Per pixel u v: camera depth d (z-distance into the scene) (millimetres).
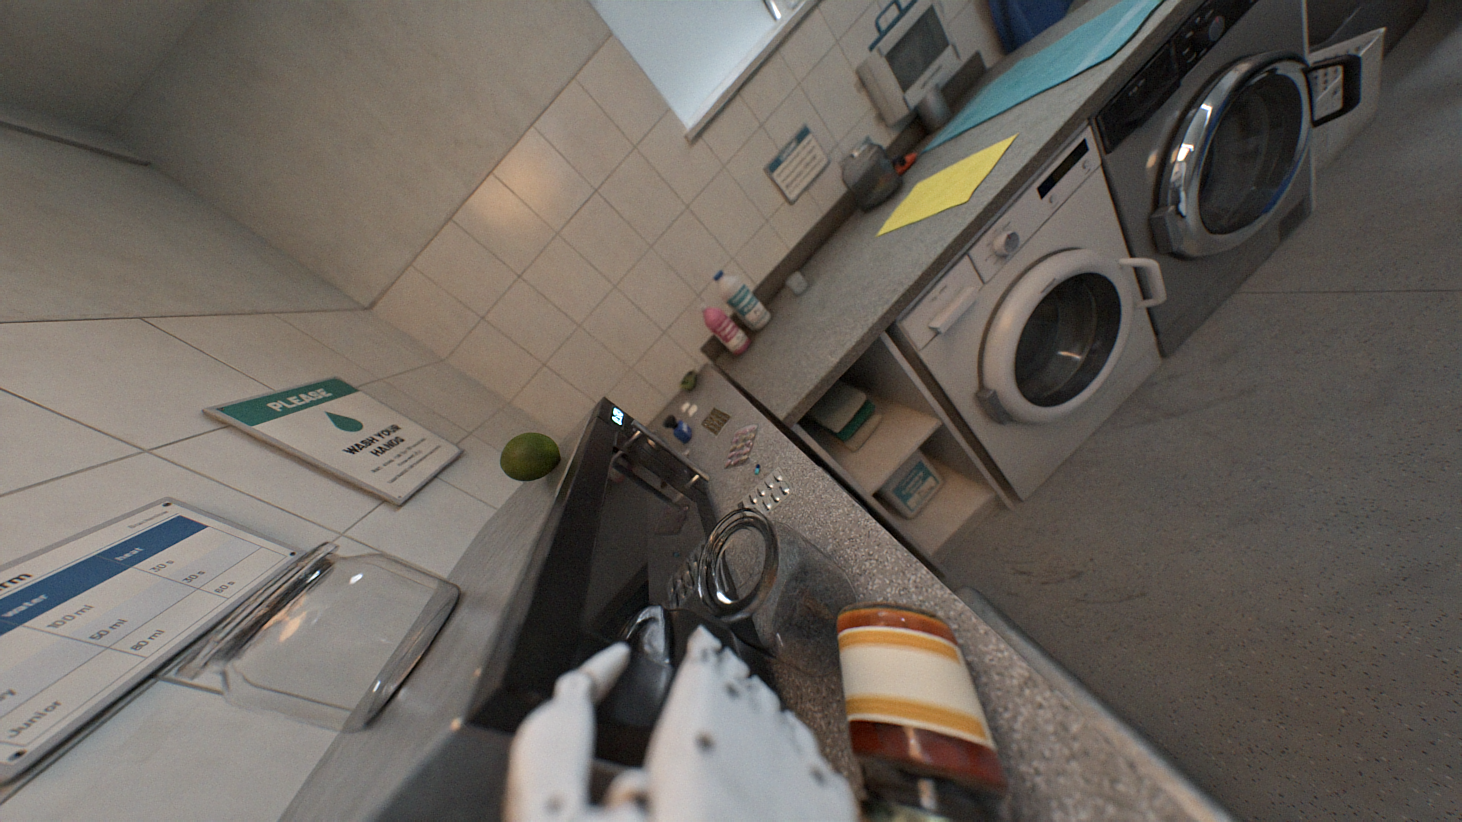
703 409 946
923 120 1168
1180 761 565
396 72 860
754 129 1094
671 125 1035
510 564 276
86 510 352
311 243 910
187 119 797
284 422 549
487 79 905
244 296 700
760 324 1093
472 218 979
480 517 698
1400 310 706
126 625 310
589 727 108
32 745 247
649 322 1180
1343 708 505
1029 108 761
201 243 725
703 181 1099
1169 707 603
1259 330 840
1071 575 795
